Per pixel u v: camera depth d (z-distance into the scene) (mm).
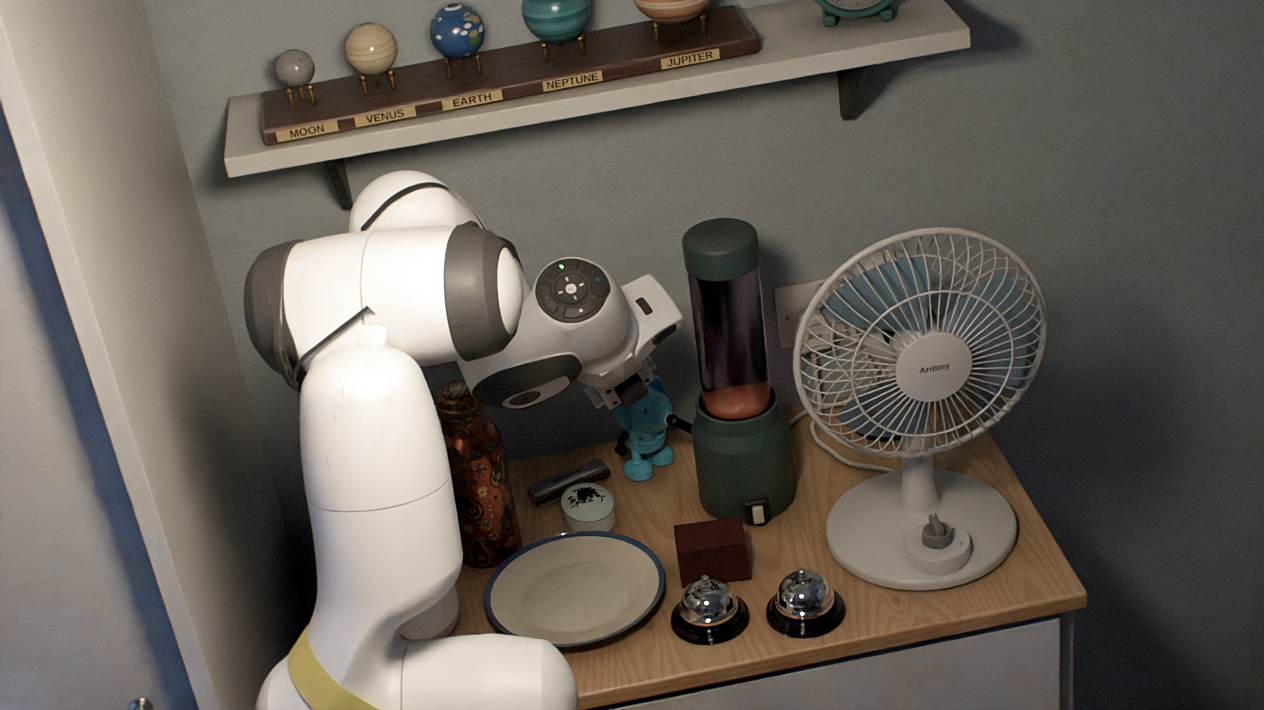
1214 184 2234
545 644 1431
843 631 1898
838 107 2100
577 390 2235
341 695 1383
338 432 1324
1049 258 2249
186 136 1991
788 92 2080
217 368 1934
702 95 2065
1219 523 2512
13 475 1482
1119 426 2398
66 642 1573
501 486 2022
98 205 1470
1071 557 2499
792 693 1916
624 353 1836
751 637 1908
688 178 2115
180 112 1976
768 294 2210
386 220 1462
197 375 1797
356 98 1879
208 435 1796
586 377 1861
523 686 1395
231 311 2106
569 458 2233
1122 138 2180
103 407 1421
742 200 2140
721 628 1906
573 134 2063
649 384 2169
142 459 1456
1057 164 2184
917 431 1934
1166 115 2174
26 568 1528
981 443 2156
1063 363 2333
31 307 1410
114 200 1540
